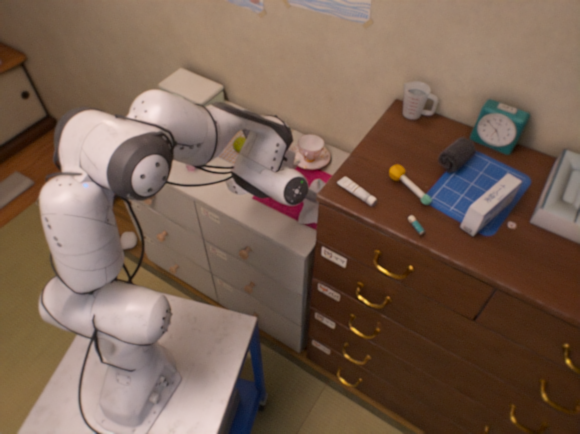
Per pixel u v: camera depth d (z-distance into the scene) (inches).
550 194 40.84
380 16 47.27
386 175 44.97
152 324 33.31
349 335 59.79
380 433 69.15
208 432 42.17
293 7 52.41
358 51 51.50
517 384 45.96
